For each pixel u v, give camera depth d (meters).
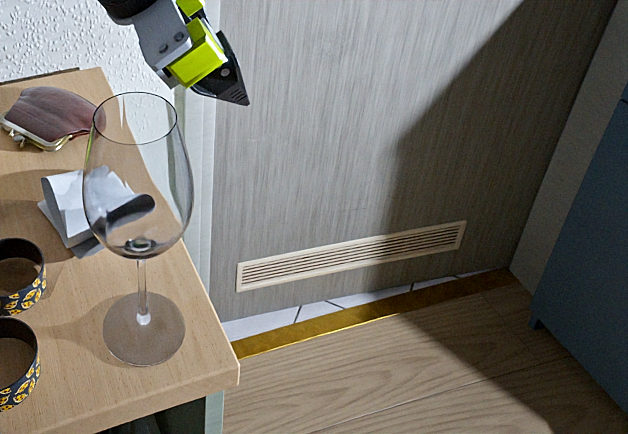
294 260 1.583
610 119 1.317
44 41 0.915
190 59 0.403
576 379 1.560
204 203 1.174
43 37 0.911
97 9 0.912
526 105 1.467
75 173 0.741
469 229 1.659
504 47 1.364
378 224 1.579
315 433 1.465
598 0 1.349
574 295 1.486
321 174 1.449
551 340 1.628
